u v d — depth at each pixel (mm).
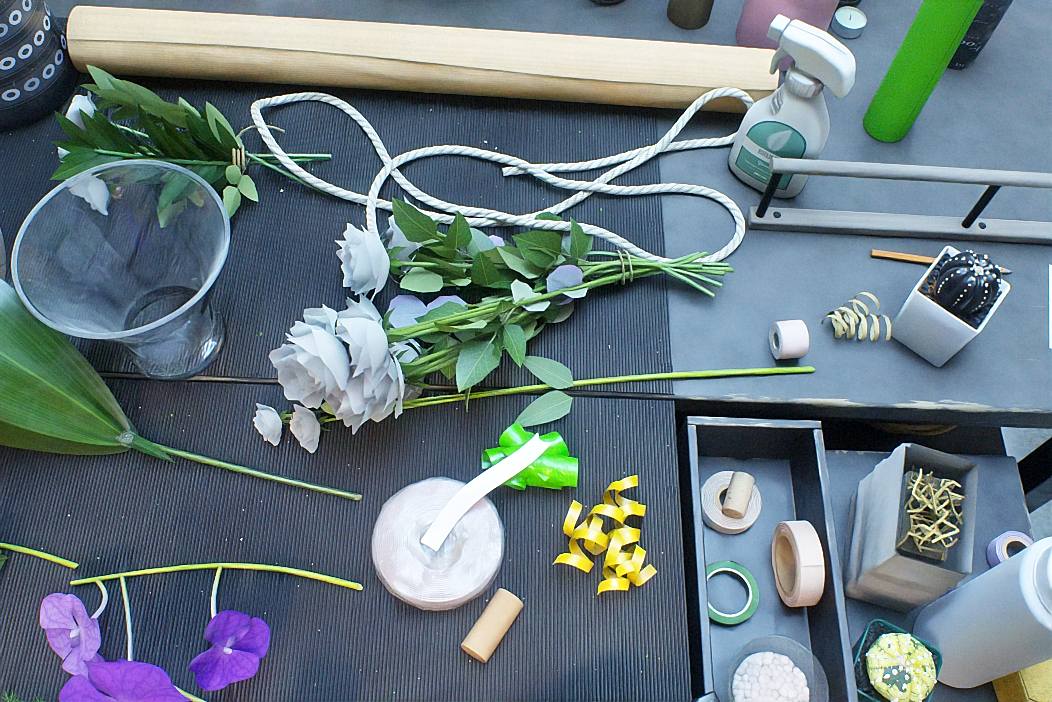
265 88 1051
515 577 810
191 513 821
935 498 833
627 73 1010
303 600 792
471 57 1003
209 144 941
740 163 1007
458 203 991
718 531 928
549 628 793
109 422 823
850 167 920
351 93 1056
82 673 735
